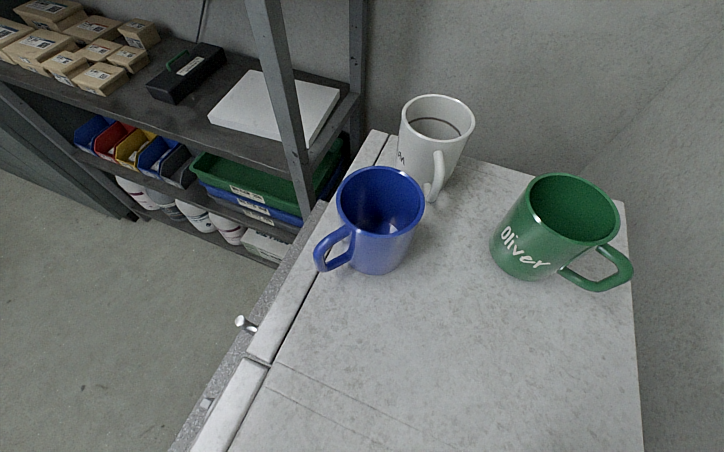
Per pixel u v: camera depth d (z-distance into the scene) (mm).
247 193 930
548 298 316
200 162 970
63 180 1353
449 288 320
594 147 759
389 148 430
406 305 310
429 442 249
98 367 1312
